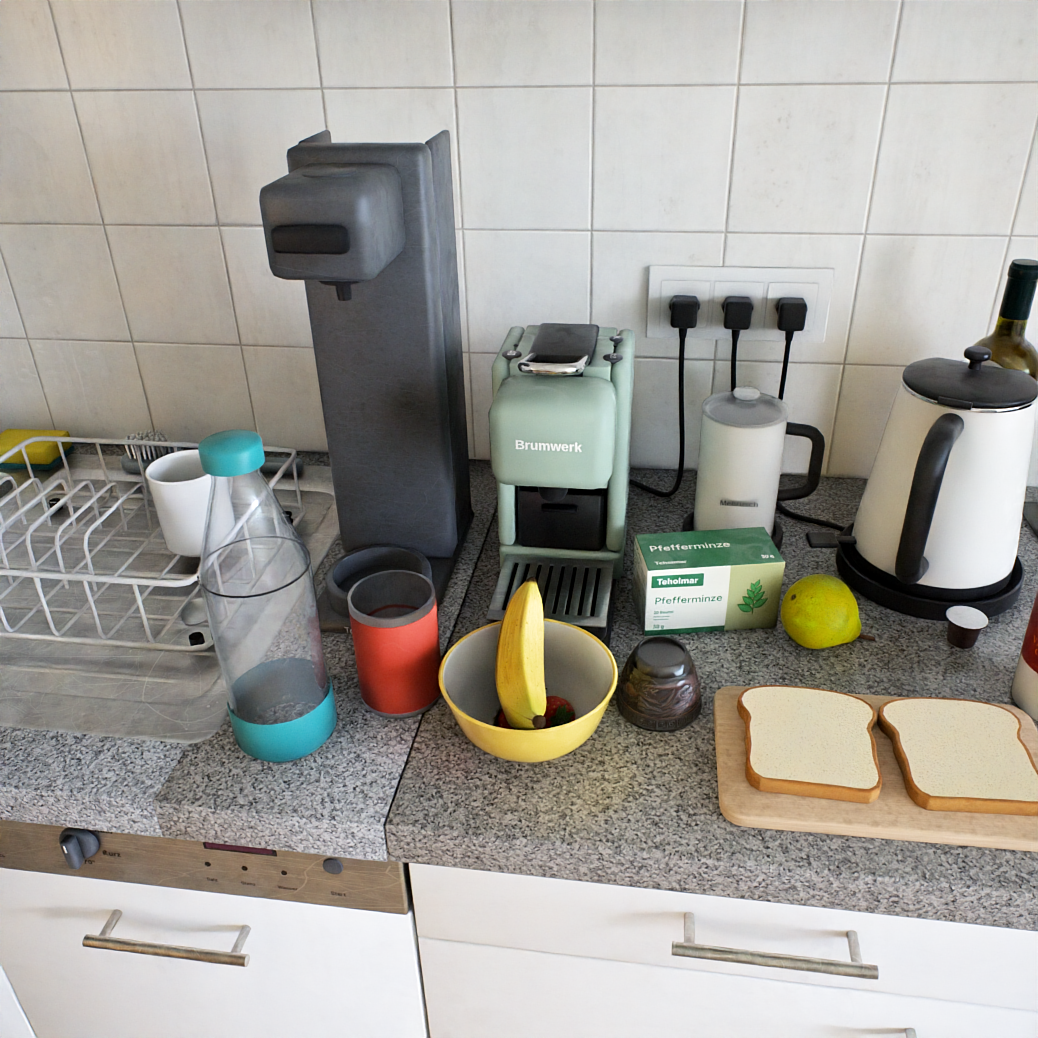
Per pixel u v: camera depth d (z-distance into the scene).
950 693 0.819
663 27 0.949
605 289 1.093
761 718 0.761
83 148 1.100
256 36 1.010
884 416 1.121
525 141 1.023
